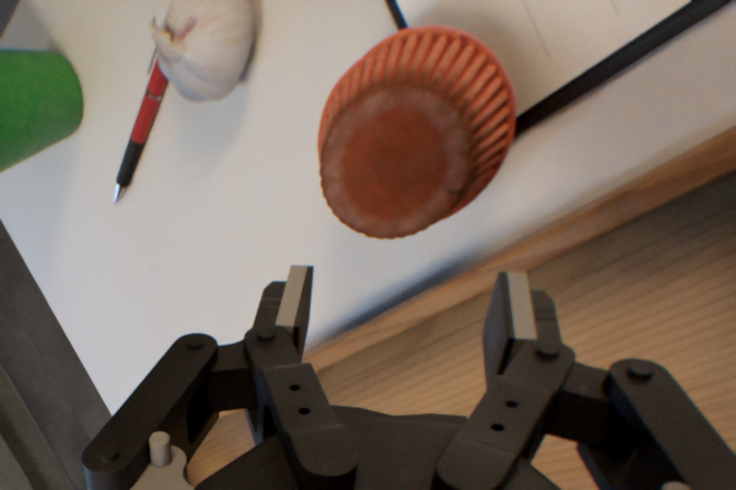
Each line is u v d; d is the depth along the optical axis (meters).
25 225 0.602
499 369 0.198
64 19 0.471
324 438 0.156
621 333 0.322
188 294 0.506
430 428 0.169
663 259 0.299
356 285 0.410
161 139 0.460
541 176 0.323
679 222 0.290
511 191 0.334
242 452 0.530
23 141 0.464
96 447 0.172
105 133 0.491
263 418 0.185
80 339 0.623
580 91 0.298
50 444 2.347
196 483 0.588
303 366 0.180
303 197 0.408
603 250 0.312
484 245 0.353
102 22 0.451
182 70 0.377
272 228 0.432
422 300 0.337
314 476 0.150
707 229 0.286
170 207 0.481
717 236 0.284
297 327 0.203
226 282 0.476
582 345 0.335
